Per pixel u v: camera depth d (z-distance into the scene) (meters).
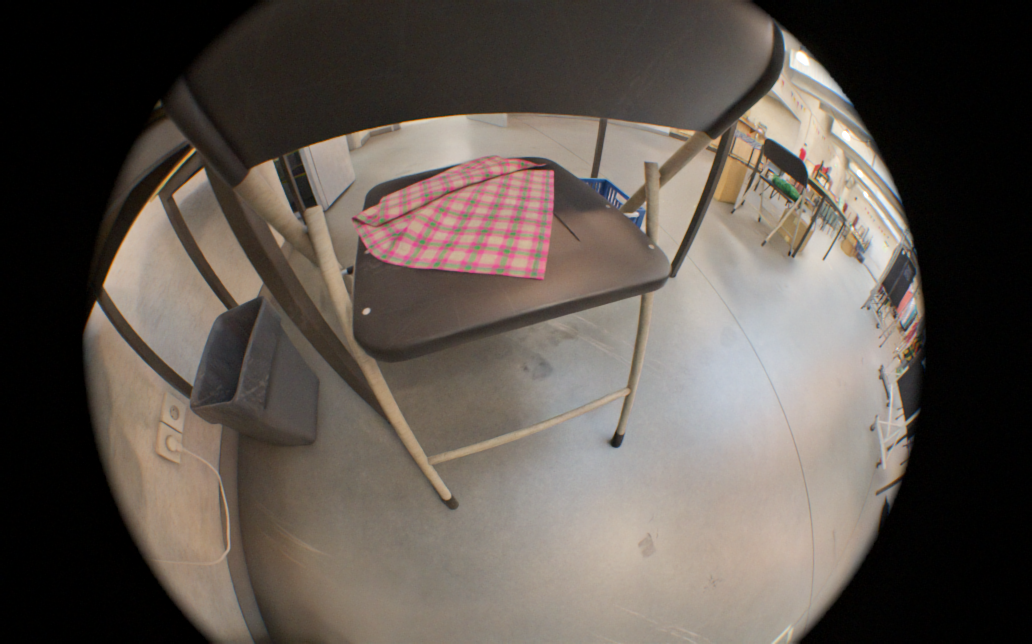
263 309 0.416
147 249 0.173
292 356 0.534
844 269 1.585
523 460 0.578
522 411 0.645
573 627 0.336
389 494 0.522
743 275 0.985
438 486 0.445
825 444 0.462
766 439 0.544
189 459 0.293
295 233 0.189
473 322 0.230
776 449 0.517
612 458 0.573
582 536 0.473
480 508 0.516
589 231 0.316
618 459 0.571
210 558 0.188
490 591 0.403
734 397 0.638
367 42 0.052
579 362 0.719
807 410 0.568
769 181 1.031
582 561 0.438
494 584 0.413
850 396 0.541
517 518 0.503
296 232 0.189
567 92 0.112
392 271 0.271
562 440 0.603
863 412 0.452
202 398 0.316
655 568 0.403
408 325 0.229
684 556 0.406
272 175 0.794
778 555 0.300
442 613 0.362
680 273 0.944
